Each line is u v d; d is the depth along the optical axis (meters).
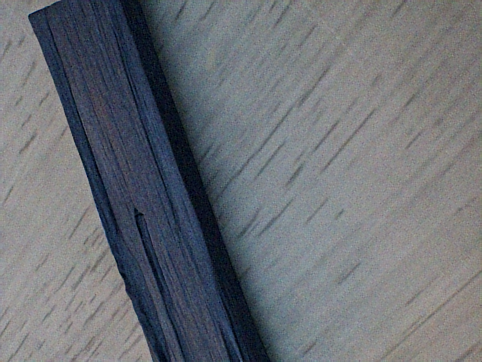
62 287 0.148
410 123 0.107
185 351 0.128
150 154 0.116
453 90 0.103
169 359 0.131
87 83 0.116
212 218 0.122
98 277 0.143
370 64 0.106
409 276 0.116
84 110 0.118
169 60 0.119
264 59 0.113
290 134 0.115
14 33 0.130
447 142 0.106
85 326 0.149
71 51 0.115
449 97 0.103
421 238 0.112
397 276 0.116
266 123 0.116
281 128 0.115
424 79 0.104
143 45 0.113
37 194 0.142
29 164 0.140
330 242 0.119
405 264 0.115
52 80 0.131
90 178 0.122
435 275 0.114
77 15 0.112
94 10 0.111
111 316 0.145
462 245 0.110
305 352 0.129
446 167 0.107
